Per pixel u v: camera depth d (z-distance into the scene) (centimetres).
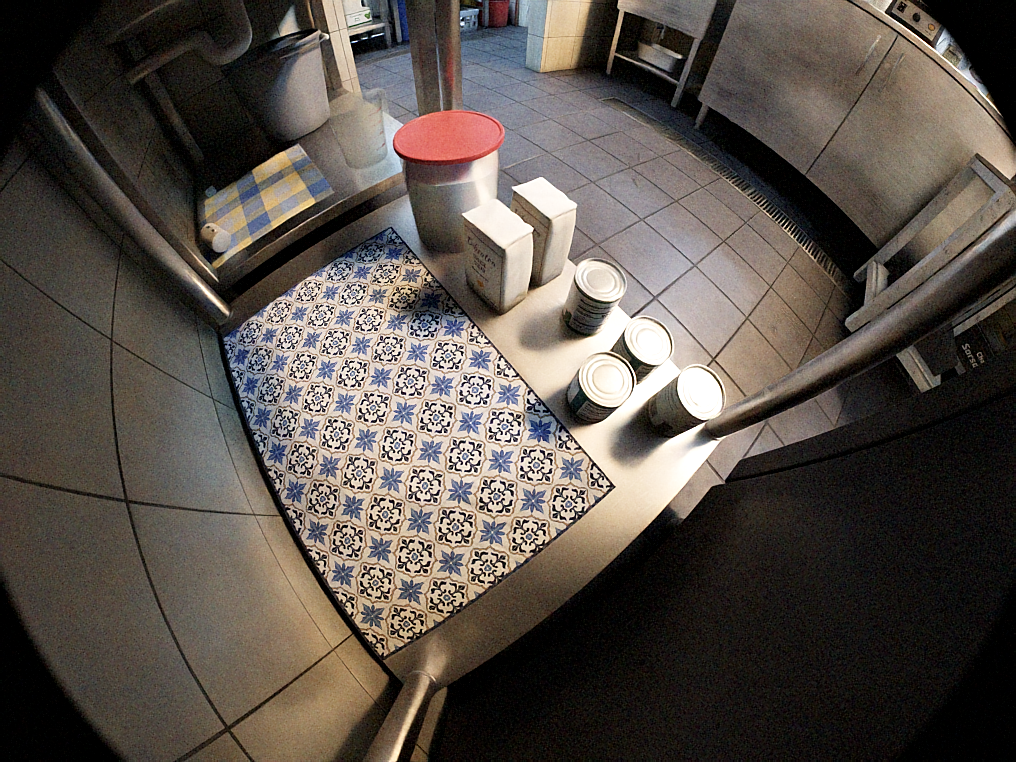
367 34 170.5
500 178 89.7
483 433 44.3
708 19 78.2
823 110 65.7
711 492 44.9
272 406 43.8
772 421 63.5
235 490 33.1
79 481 11.4
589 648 30.6
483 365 48.2
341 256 55.5
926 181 46.9
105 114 23.2
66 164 12.8
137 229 26.3
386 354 48.1
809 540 19.4
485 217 39.8
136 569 12.9
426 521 39.3
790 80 68.1
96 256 20.9
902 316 15.3
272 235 52.8
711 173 102.2
